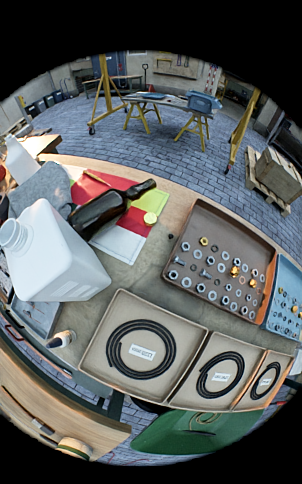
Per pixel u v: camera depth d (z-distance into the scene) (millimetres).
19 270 99
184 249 282
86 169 360
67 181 322
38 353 764
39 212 115
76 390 890
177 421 518
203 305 265
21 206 298
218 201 1336
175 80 1789
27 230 101
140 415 812
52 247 106
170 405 190
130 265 288
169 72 1544
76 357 240
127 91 2239
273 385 176
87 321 261
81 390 889
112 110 1618
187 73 1399
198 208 315
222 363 225
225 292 266
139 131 1709
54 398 221
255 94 436
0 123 1781
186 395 209
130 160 1499
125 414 817
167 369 226
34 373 267
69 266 111
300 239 1227
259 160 1184
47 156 400
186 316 261
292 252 1180
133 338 249
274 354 213
